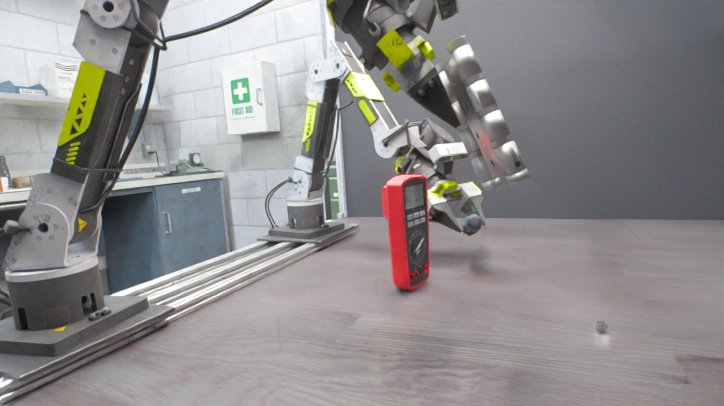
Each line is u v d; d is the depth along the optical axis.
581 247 0.825
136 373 0.440
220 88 2.890
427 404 0.354
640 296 0.557
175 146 3.190
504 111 1.156
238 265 0.801
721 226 0.922
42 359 0.430
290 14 2.538
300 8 2.500
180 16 2.957
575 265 0.711
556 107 1.099
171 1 2.973
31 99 2.200
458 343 0.459
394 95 1.285
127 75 0.482
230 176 2.976
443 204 0.743
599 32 1.032
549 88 1.099
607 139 1.060
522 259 0.769
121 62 0.456
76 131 0.457
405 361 0.428
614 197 1.074
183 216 2.629
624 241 0.849
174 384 0.413
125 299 0.562
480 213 0.778
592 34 1.039
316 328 0.524
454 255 0.829
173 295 0.665
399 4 0.484
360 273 0.749
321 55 2.485
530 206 1.165
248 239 2.991
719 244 0.780
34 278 0.464
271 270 0.785
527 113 1.131
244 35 2.723
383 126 0.841
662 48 0.984
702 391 0.346
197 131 3.057
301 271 0.787
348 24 0.473
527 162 1.151
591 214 1.103
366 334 0.497
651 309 0.513
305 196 0.992
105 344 0.492
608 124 1.054
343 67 0.871
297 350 0.468
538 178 1.145
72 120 0.453
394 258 0.627
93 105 0.452
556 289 0.604
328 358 0.445
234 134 2.719
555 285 0.620
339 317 0.554
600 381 0.370
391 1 0.481
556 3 1.062
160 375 0.433
